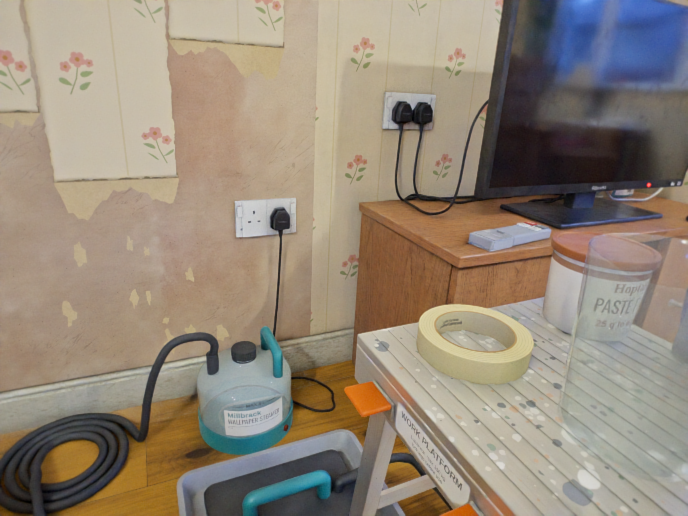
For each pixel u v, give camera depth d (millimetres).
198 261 998
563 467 295
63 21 744
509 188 916
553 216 994
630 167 1059
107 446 903
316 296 1163
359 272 1144
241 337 1114
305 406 1062
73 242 876
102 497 803
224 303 1061
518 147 887
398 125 1076
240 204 983
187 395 1087
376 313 1078
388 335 453
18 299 869
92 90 798
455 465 315
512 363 378
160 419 1004
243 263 1045
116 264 925
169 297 999
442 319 452
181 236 962
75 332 939
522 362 385
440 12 1025
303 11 901
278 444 952
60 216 850
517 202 1166
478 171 898
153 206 916
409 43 1021
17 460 850
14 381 921
